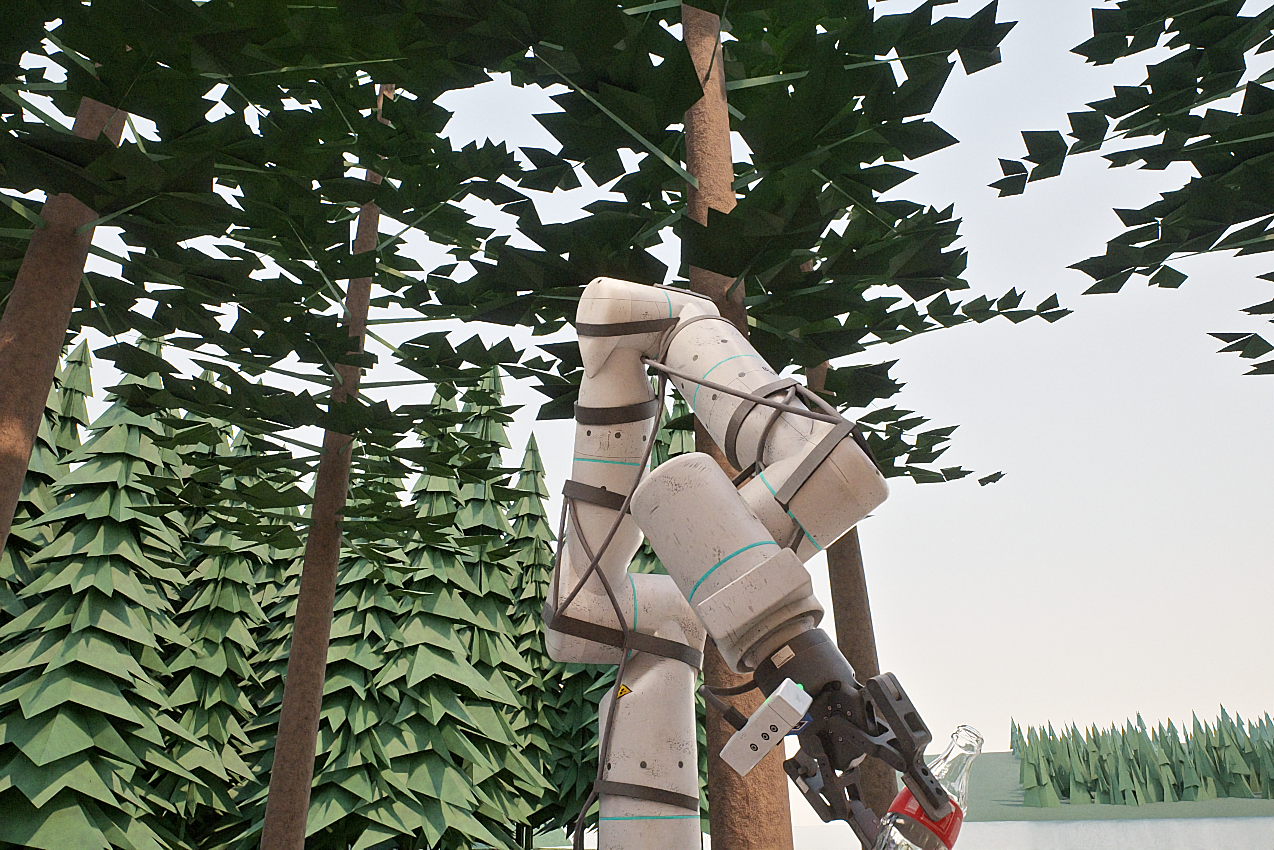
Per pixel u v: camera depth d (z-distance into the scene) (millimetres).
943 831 647
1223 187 5961
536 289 4521
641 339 1120
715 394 977
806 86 4555
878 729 699
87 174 3890
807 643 718
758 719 661
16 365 4778
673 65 4527
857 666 8346
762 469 895
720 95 5480
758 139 4862
